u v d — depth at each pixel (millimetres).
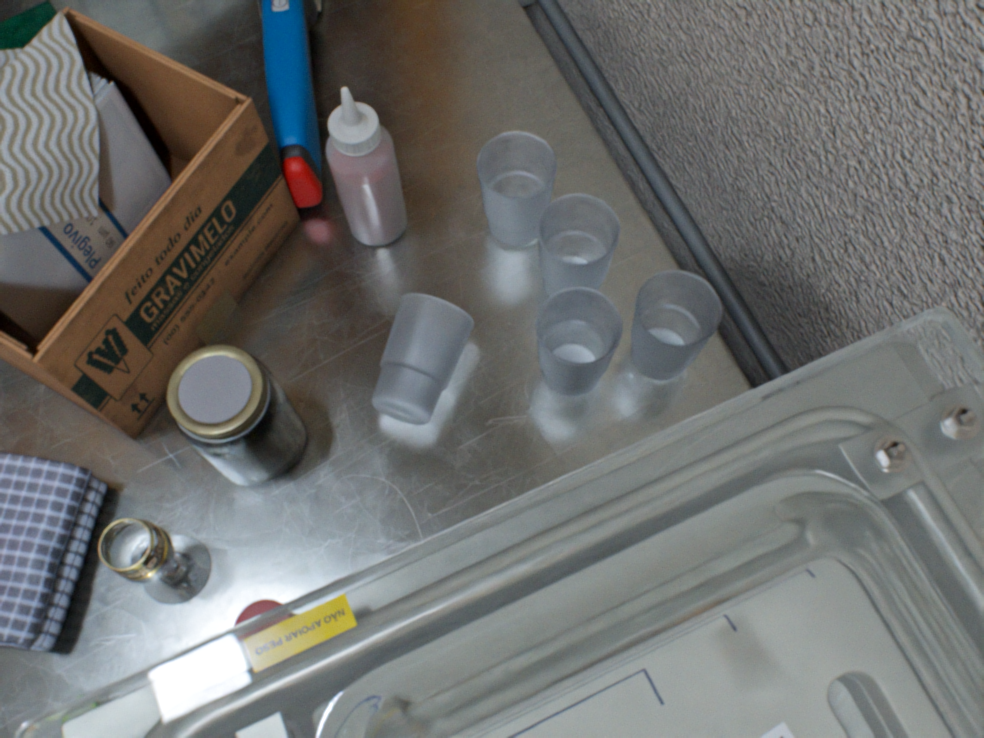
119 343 720
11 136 723
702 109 924
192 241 743
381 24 981
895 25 619
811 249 837
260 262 861
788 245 873
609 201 897
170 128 860
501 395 824
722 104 882
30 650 747
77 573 751
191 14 989
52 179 745
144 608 758
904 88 636
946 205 644
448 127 931
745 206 922
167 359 796
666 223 1132
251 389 692
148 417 814
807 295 878
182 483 797
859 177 725
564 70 1250
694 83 918
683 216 1039
